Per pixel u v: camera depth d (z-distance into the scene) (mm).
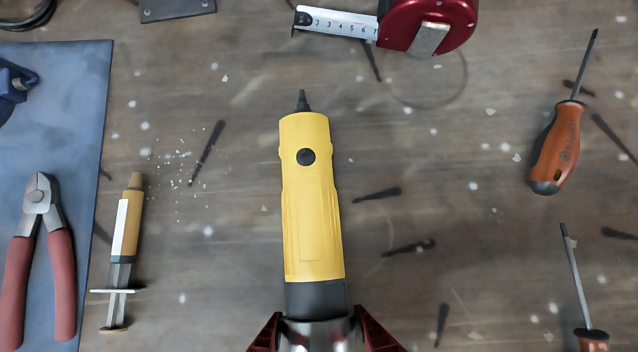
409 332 232
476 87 271
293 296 199
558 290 236
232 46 285
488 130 263
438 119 266
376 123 266
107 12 296
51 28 294
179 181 261
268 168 261
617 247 241
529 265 240
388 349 165
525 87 270
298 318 193
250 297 240
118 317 231
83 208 256
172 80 280
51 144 268
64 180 261
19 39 293
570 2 285
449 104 268
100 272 247
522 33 280
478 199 251
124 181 262
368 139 264
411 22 236
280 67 280
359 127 266
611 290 235
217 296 241
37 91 279
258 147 265
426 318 234
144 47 288
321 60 280
